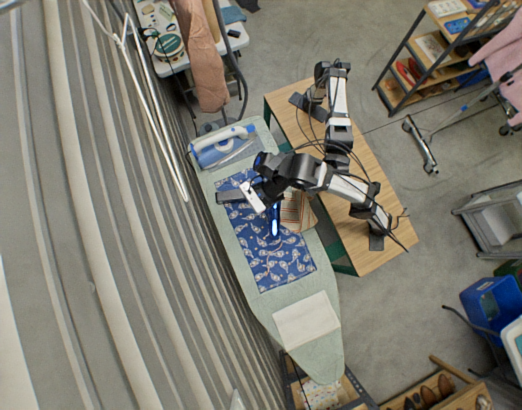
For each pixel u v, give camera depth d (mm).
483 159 2041
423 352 1718
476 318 1650
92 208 328
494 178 2004
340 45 2277
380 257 1028
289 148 1892
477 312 1617
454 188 1985
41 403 147
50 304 195
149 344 320
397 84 2077
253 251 1047
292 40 2285
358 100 2148
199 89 920
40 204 227
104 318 282
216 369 548
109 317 288
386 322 1773
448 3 1295
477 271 1839
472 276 1831
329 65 697
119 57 753
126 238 394
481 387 1220
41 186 240
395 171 2014
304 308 993
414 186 1988
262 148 1134
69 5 468
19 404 139
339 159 699
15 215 194
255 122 1164
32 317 172
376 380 1682
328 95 689
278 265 1035
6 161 203
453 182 1996
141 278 387
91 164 367
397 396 1653
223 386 501
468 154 2050
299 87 1190
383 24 2347
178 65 1374
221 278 1049
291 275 1027
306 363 953
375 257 1028
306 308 993
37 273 195
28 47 289
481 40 1531
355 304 1805
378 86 2072
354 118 2110
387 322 1772
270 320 992
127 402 227
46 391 155
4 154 203
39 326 175
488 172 2016
